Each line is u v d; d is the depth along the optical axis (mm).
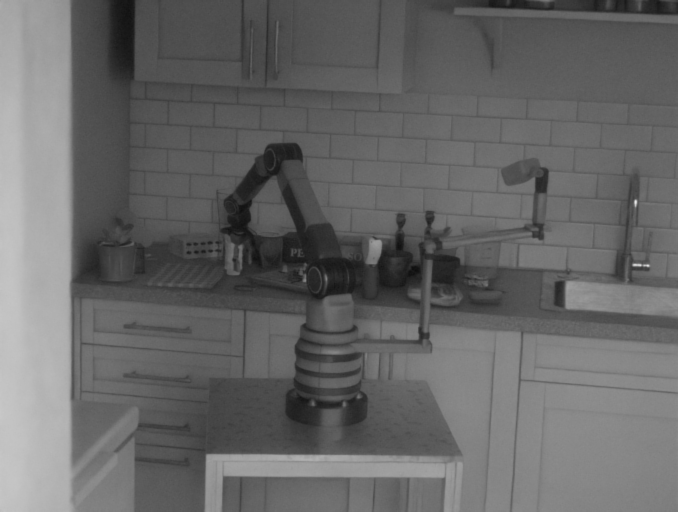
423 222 4266
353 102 4234
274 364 3840
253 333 3826
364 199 4285
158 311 3863
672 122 4079
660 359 3648
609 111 4104
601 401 3689
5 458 1230
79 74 3894
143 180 4400
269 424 3267
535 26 4104
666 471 3702
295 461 3077
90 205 4062
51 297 1482
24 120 1373
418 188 4251
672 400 3655
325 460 3076
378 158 4253
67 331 1539
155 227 4422
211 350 3857
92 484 2599
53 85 1446
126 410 2945
